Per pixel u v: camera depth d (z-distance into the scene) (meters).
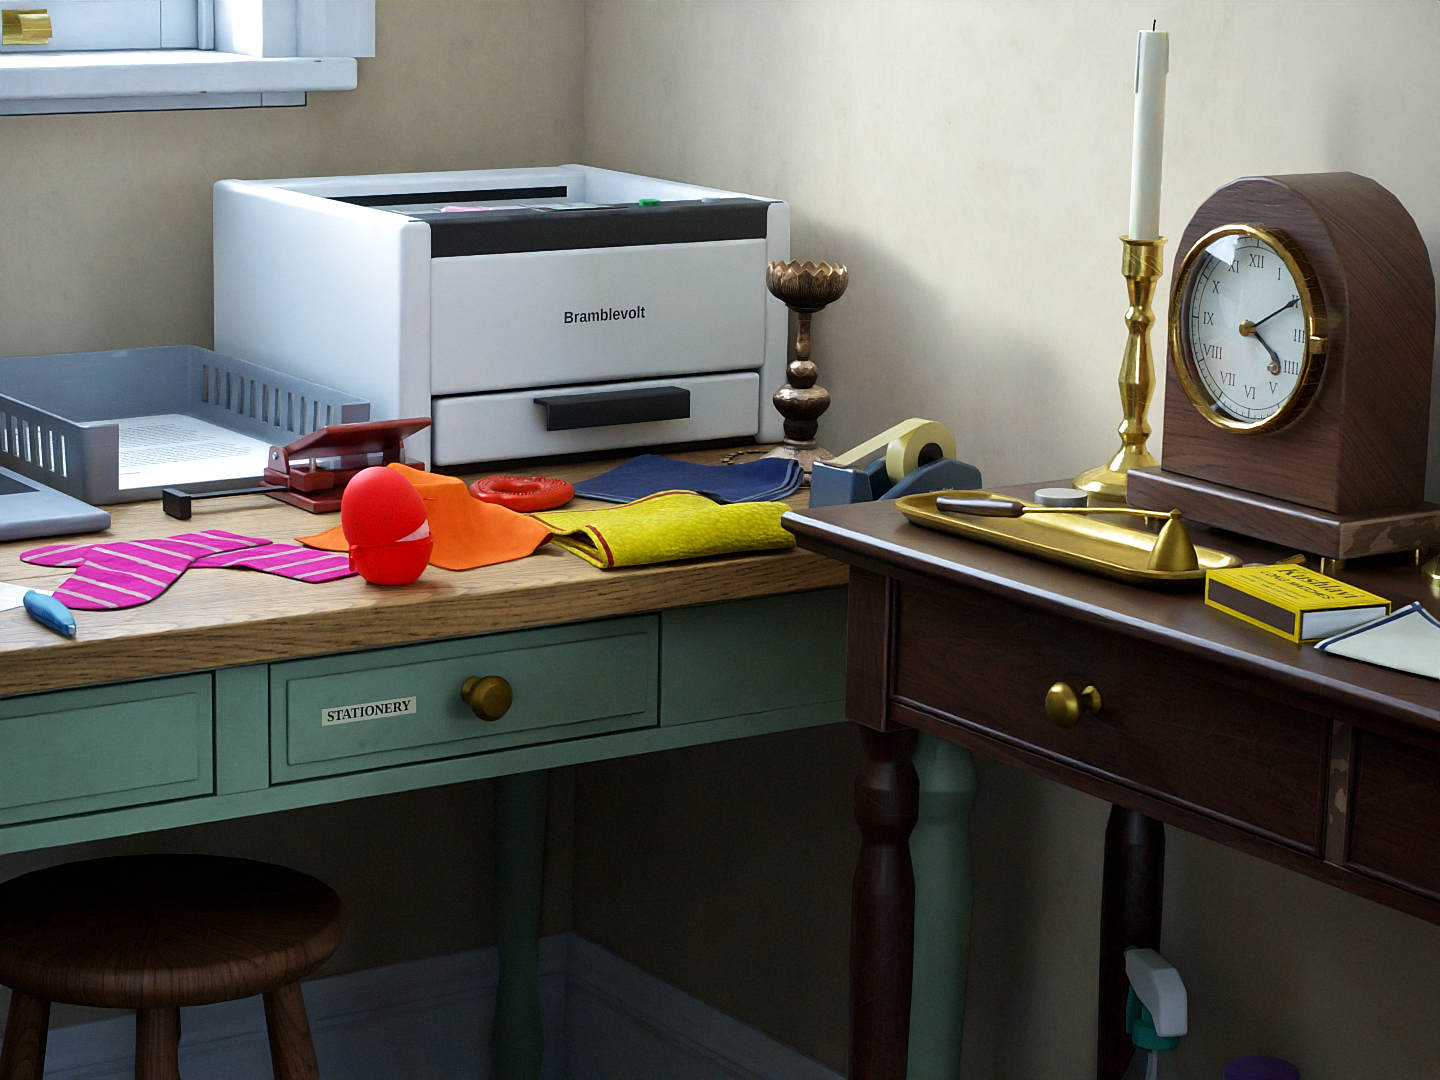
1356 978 2.474
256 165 3.065
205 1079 3.190
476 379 2.748
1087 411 2.666
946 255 2.797
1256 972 2.565
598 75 3.221
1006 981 2.829
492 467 2.784
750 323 2.892
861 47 2.866
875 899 2.417
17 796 2.213
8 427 2.714
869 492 2.563
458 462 2.751
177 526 2.539
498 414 2.764
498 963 3.369
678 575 2.436
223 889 2.634
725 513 2.475
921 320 2.835
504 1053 3.299
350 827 3.255
